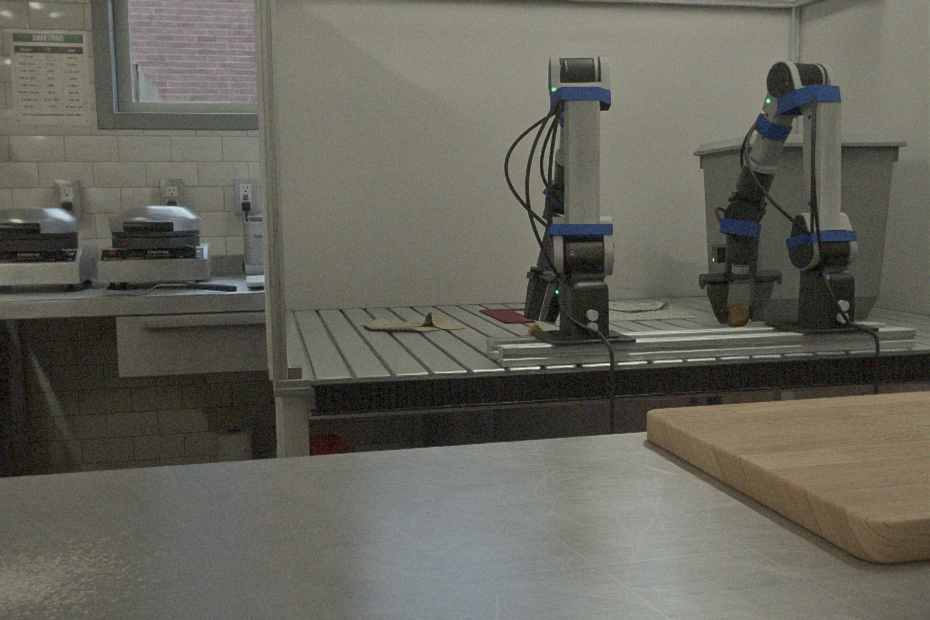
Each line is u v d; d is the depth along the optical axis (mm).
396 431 3210
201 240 3002
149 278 2430
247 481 705
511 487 682
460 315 2103
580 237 1471
